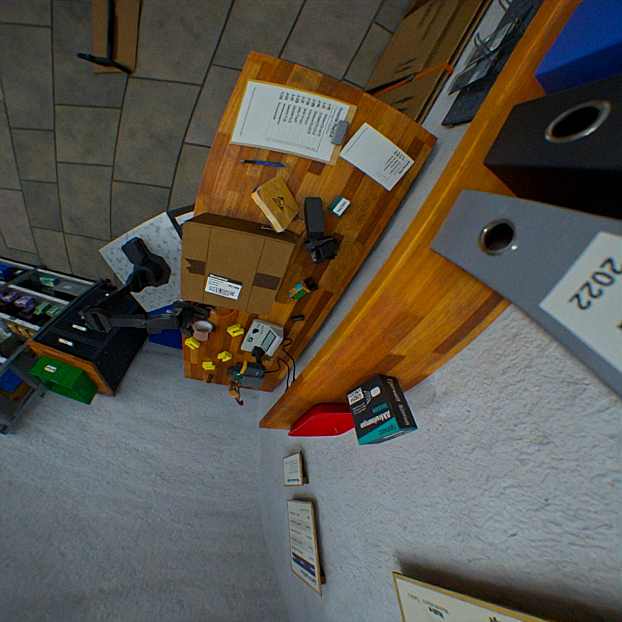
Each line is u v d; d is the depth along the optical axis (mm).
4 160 529
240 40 446
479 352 291
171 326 586
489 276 105
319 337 1021
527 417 172
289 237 540
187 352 1032
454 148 378
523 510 110
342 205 514
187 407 1439
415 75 425
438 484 246
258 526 784
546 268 67
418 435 348
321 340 989
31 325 817
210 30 382
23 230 949
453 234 138
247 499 979
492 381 250
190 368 1142
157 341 1752
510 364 228
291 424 481
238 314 866
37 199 828
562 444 113
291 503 619
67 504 442
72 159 733
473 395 273
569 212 50
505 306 232
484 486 175
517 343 225
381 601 151
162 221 700
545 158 57
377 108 352
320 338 1006
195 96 667
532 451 143
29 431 636
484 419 237
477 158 103
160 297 967
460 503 189
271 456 1125
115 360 1186
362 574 225
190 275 531
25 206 824
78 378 841
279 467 955
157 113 695
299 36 449
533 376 185
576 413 113
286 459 822
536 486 114
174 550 474
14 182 663
